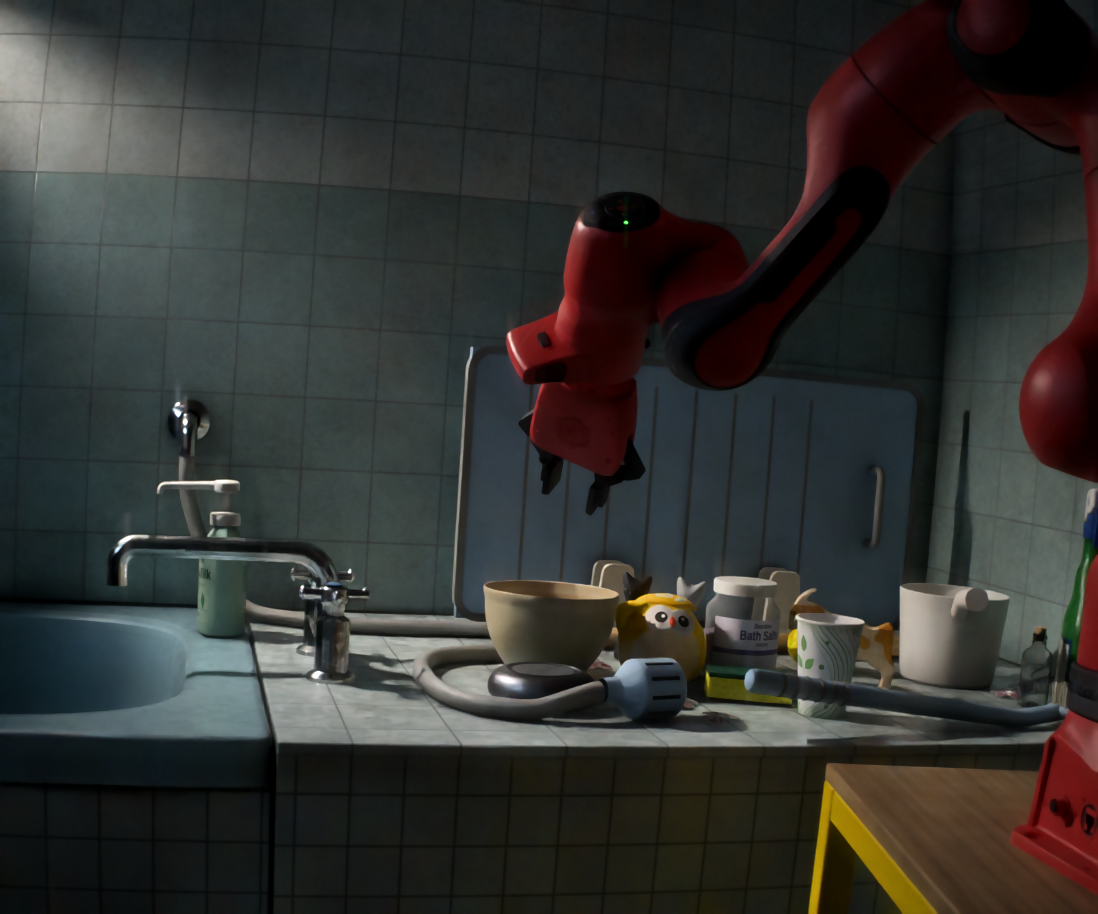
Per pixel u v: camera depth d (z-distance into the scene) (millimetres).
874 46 1132
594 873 1404
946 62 1098
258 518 2042
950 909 885
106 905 1308
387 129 1993
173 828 1312
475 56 2003
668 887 1425
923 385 2241
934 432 2258
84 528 1987
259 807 1327
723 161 2111
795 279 1191
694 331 1217
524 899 1392
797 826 1447
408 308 2042
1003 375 2064
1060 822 1003
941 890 914
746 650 1714
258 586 2057
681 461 2075
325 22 1947
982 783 1205
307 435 2039
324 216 1994
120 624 1910
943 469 2245
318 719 1407
